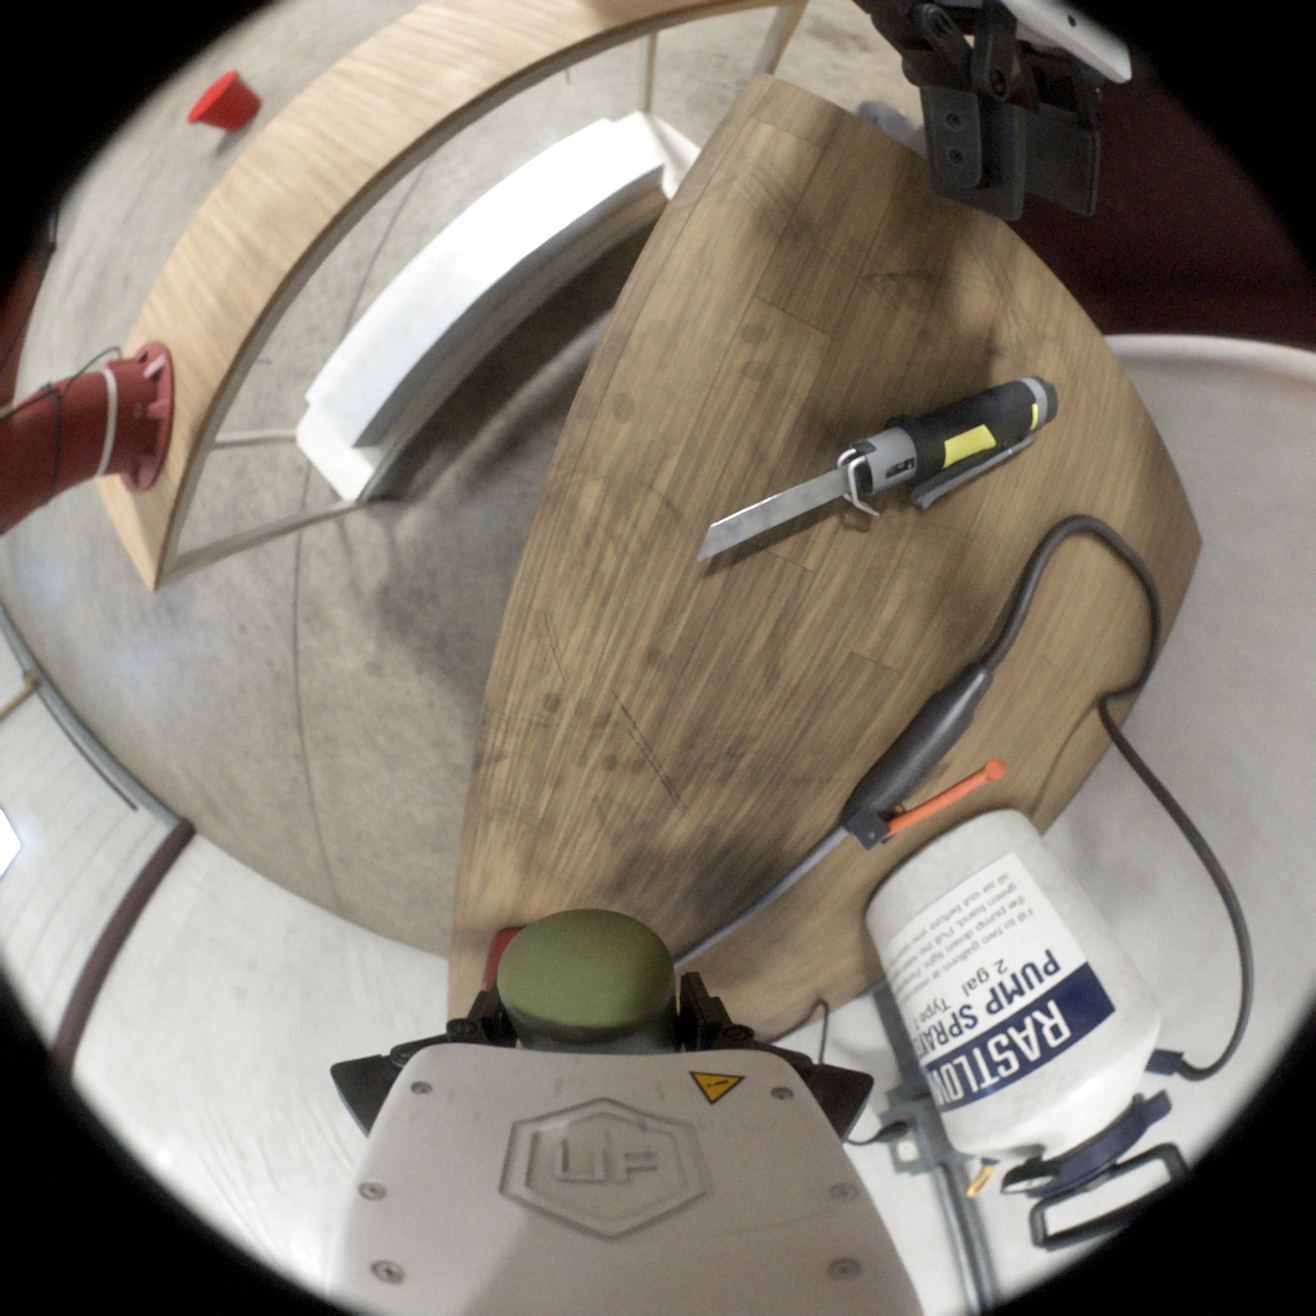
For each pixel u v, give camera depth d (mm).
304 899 1786
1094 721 287
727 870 297
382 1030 1377
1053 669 251
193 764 1330
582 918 133
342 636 1142
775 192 128
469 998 409
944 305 151
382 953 1817
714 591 208
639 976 109
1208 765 187
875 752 260
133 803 1202
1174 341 216
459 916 313
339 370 642
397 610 1128
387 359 654
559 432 982
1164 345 239
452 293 617
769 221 136
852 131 106
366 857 1576
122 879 840
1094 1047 83
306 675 1185
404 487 992
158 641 1049
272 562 1017
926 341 161
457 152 584
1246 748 140
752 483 188
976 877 248
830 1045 508
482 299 647
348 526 1012
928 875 280
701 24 363
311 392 648
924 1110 250
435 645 1181
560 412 962
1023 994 152
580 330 880
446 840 1522
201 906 1220
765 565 205
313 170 152
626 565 200
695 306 154
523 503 1046
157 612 999
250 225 160
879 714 247
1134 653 260
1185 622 255
